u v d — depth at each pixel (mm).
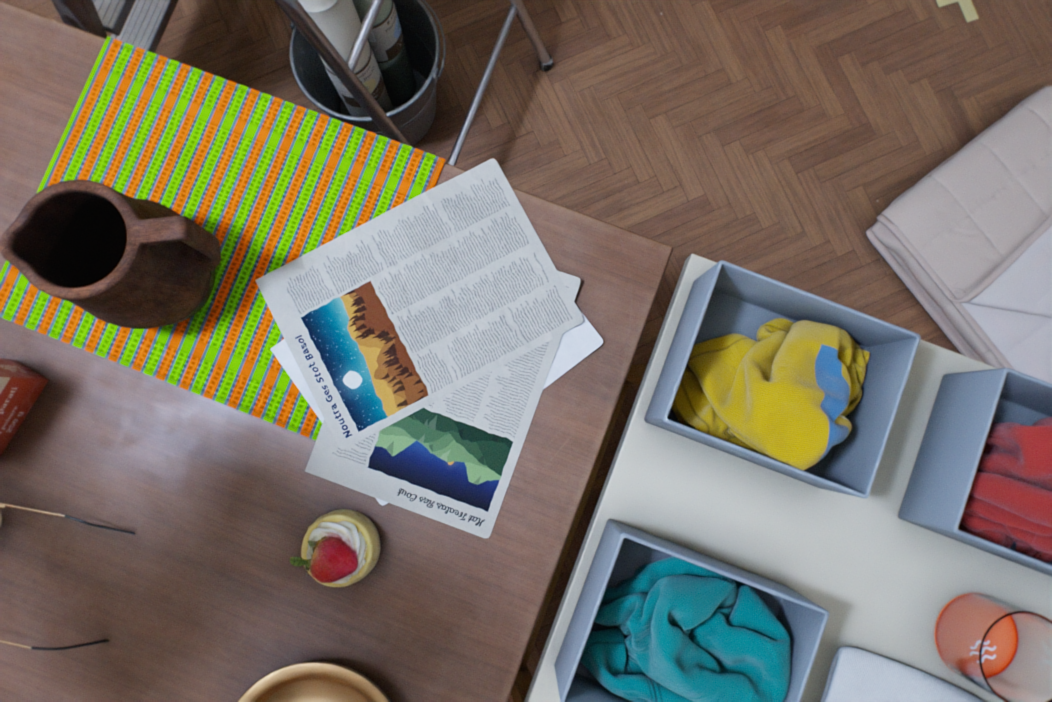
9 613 783
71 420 801
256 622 781
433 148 1601
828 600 782
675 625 702
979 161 1510
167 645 779
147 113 830
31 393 788
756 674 706
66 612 783
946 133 1602
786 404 688
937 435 770
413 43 1517
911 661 776
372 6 1009
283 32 1627
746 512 790
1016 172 1508
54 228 677
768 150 1599
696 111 1608
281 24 1629
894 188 1591
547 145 1601
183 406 802
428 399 800
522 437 798
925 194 1508
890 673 758
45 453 798
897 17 1627
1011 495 704
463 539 789
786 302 753
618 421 1546
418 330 807
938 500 726
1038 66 1616
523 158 1599
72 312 810
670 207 1588
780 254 1578
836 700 753
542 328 807
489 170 825
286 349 805
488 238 817
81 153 826
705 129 1604
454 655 778
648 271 815
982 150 1517
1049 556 772
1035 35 1622
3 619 782
